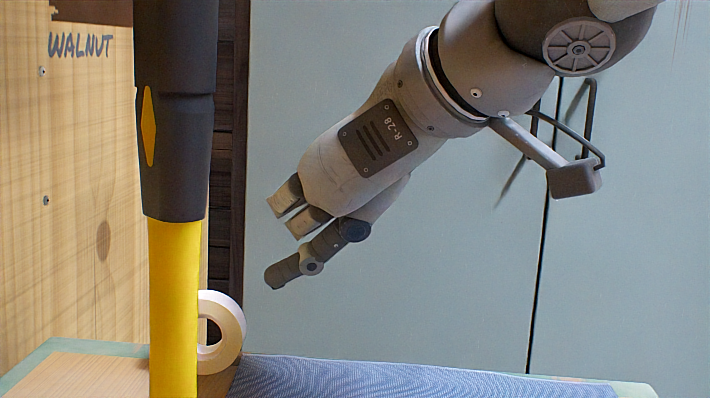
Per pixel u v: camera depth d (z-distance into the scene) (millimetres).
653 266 1052
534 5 324
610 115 1011
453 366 1102
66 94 580
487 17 370
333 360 508
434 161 1039
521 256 1060
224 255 1647
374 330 1097
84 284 641
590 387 488
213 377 472
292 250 1079
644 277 1056
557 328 1080
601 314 1071
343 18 1005
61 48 566
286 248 1079
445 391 469
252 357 505
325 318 1098
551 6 320
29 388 443
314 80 1025
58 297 591
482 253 1063
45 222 560
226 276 1657
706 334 1068
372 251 1072
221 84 1565
